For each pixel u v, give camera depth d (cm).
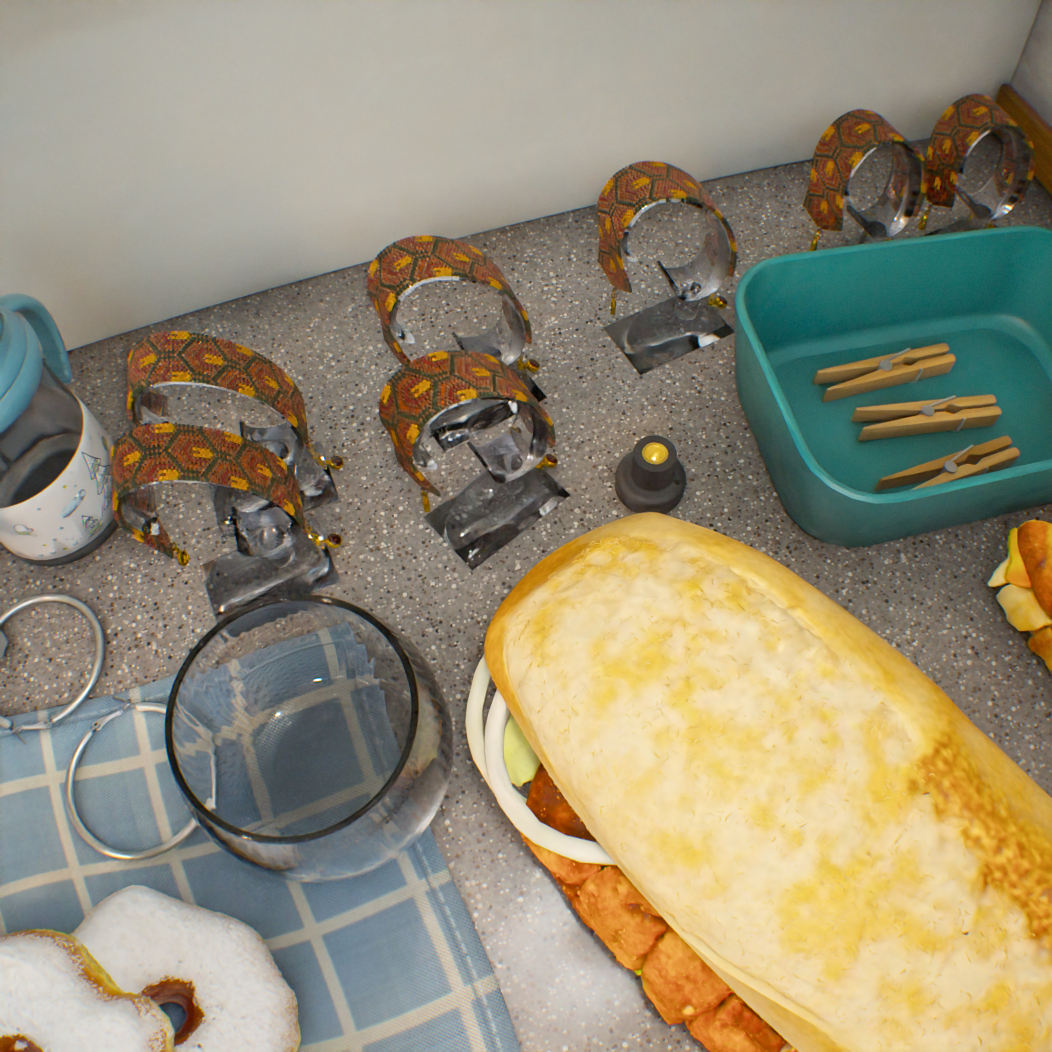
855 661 23.4
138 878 31.9
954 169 39.7
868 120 37.4
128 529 31.2
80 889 31.6
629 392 42.4
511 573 38.0
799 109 46.6
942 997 18.9
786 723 22.1
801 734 21.9
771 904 20.3
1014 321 43.2
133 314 44.3
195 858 32.3
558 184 46.4
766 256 46.5
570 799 24.5
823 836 20.6
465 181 44.3
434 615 37.1
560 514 39.3
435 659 36.2
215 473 30.5
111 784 33.7
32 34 30.0
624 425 41.4
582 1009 29.6
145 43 32.3
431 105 39.8
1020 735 33.7
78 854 32.3
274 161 39.6
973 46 45.5
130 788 33.6
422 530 39.1
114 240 40.1
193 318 45.6
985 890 20.1
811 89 45.5
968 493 33.5
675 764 21.8
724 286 45.5
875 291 40.9
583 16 37.9
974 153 50.9
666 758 21.9
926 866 20.4
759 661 22.9
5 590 38.1
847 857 20.4
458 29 36.7
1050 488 35.8
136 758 34.2
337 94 37.6
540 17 37.4
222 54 34.1
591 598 24.8
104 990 23.5
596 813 23.0
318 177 41.2
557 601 25.2
